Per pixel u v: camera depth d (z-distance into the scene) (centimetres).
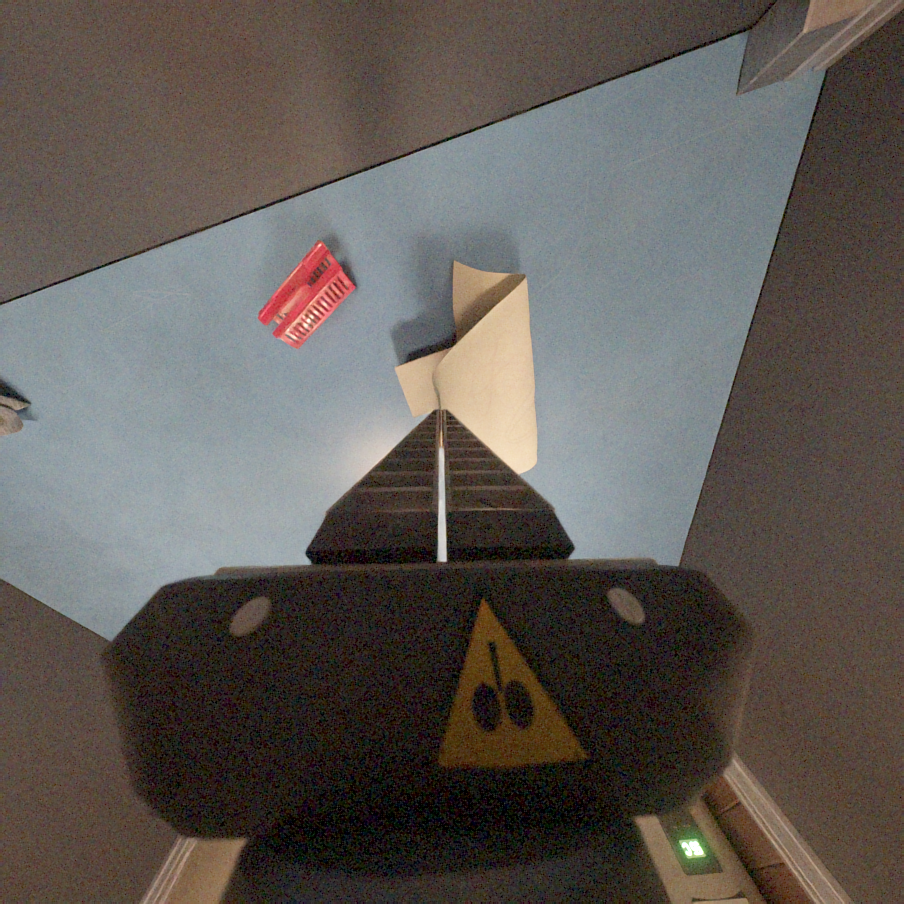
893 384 17.4
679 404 27.7
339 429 27.5
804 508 23.7
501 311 18.4
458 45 12.7
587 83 16.5
